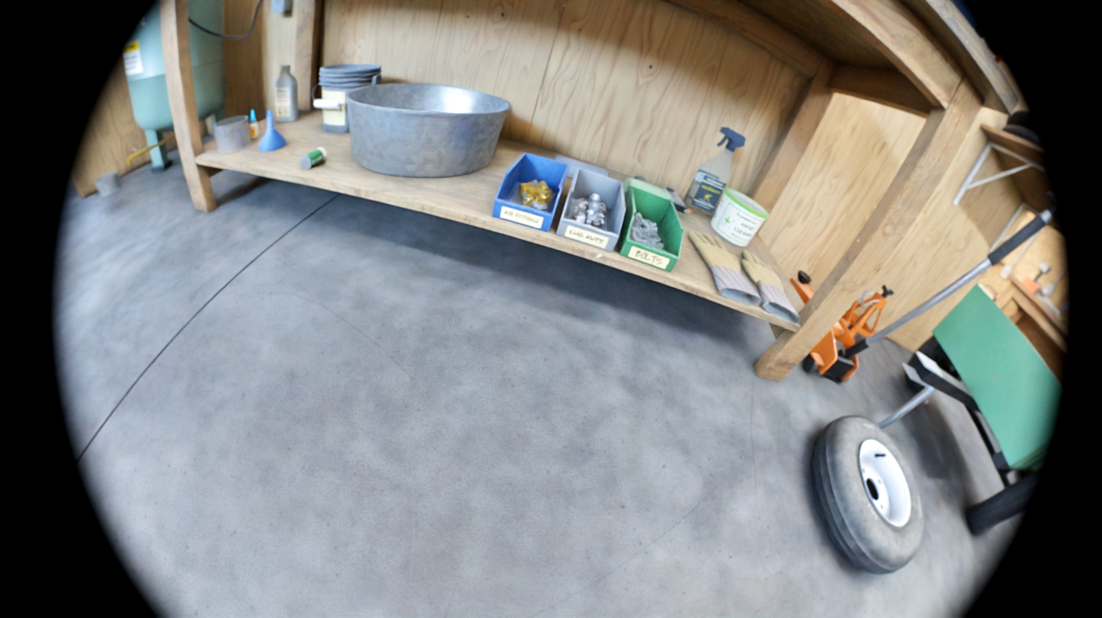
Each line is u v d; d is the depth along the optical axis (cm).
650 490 47.5
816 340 64.8
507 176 58.9
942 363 85.4
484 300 68.8
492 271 76.3
